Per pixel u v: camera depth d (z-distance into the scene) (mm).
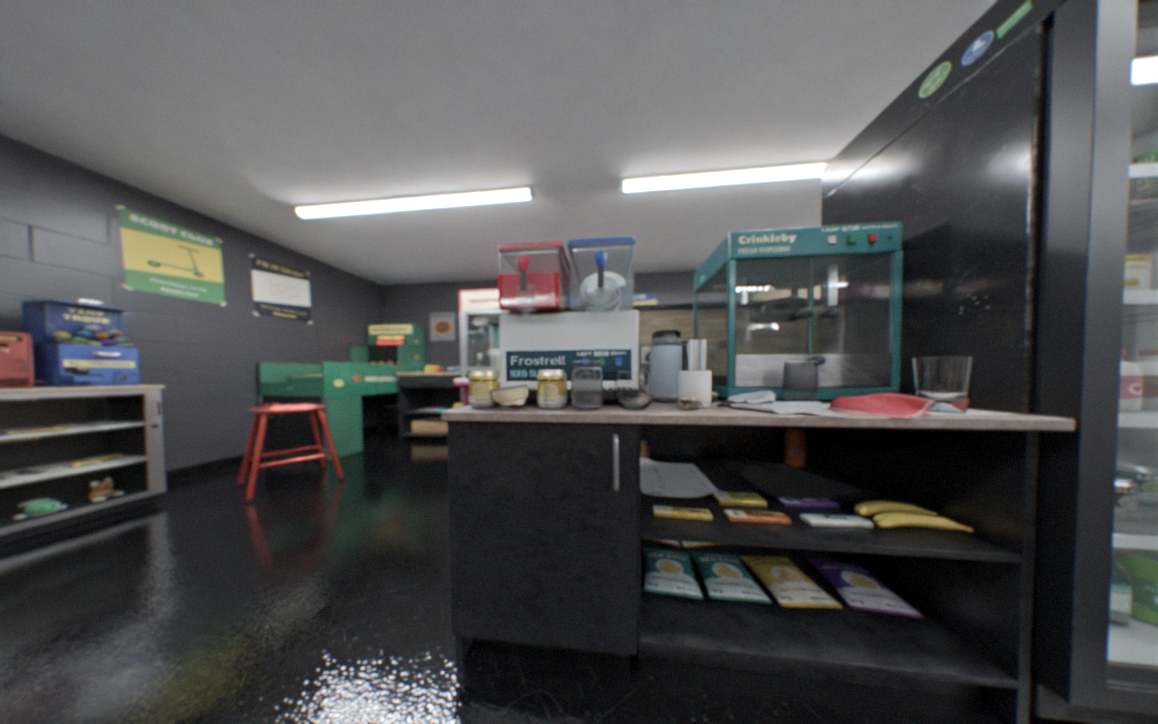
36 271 1370
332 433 2215
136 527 1236
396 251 2545
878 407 536
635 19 890
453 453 620
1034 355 532
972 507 585
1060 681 496
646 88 1105
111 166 1502
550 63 1015
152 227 1720
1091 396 471
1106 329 466
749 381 760
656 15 880
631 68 1032
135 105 1165
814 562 822
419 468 2006
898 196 768
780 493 776
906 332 749
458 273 3100
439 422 2920
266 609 799
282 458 2209
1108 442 470
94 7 856
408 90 1109
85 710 559
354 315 3096
